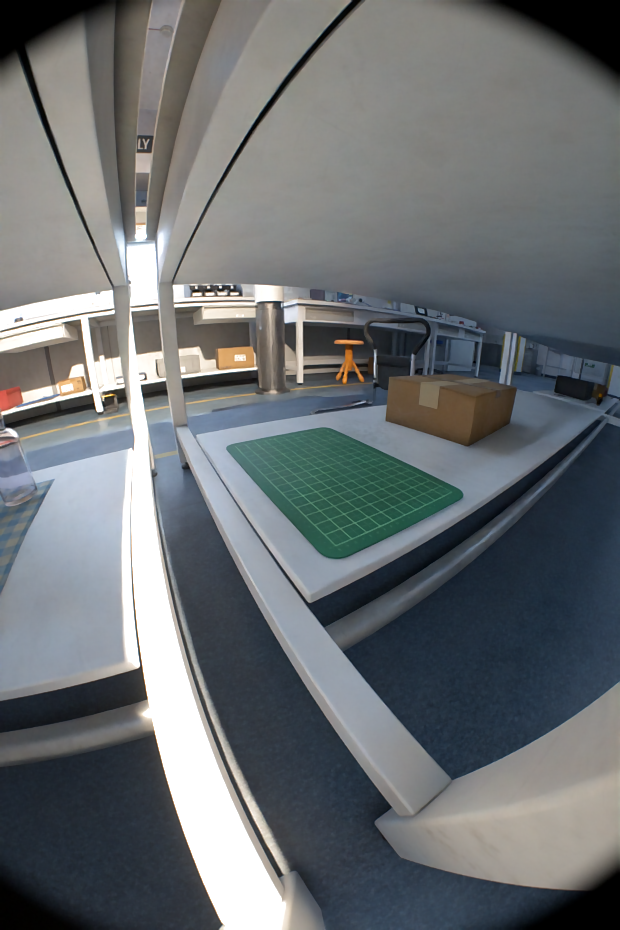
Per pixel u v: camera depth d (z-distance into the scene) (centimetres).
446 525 38.8
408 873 11.8
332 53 7.5
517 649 34.9
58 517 38.8
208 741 15.9
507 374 197.9
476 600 45.6
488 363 950.3
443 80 8.3
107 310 169.7
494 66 5.8
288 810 19.2
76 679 17.4
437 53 6.2
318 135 16.9
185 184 24.1
